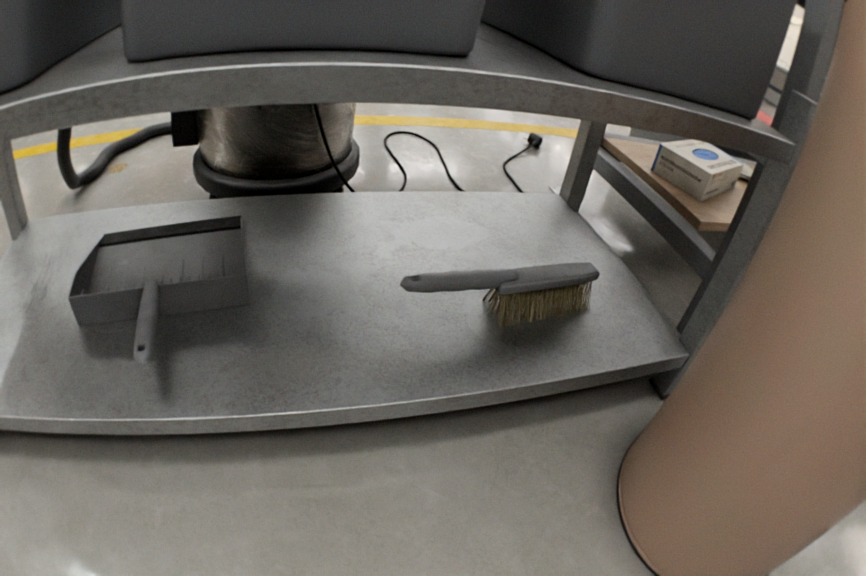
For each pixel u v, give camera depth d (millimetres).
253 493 489
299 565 434
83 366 451
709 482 390
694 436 420
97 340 485
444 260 717
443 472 557
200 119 802
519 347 600
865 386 241
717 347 421
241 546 435
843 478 271
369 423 597
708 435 399
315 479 521
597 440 623
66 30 270
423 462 565
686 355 635
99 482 439
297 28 278
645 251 1044
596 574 465
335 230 736
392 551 467
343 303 613
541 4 397
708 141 390
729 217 809
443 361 563
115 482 447
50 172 961
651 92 378
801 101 404
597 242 833
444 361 563
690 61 364
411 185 1098
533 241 798
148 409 434
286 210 761
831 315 267
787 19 344
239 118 750
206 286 540
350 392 507
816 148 289
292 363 524
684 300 919
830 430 272
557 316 657
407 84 295
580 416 653
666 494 449
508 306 640
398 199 837
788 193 342
